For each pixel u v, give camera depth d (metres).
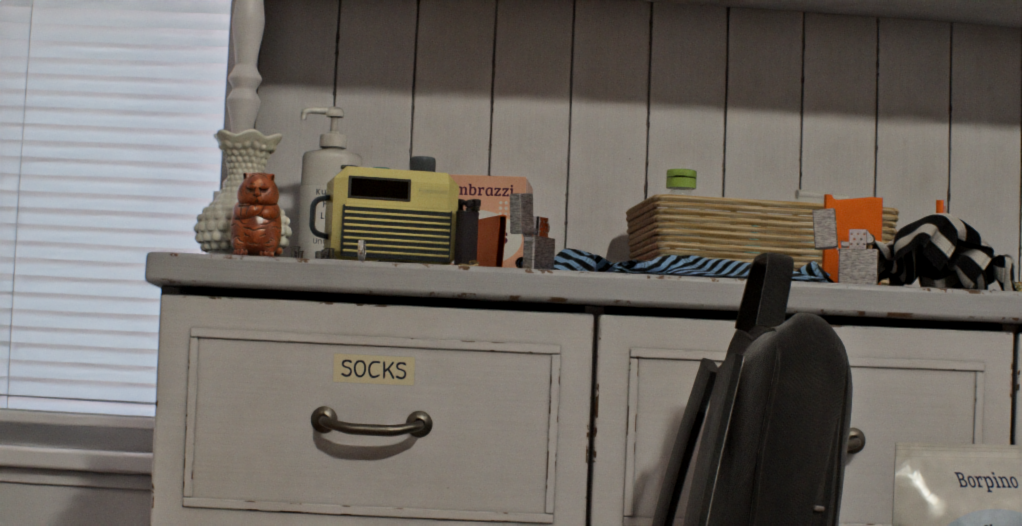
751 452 1.542
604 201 2.425
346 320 1.852
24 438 2.530
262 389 1.842
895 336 1.884
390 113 2.416
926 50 2.465
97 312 2.508
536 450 1.855
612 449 1.860
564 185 2.423
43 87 2.531
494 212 2.235
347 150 2.409
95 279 2.512
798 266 2.198
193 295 1.847
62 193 2.516
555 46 2.434
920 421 1.880
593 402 1.881
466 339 1.858
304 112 2.247
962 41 2.469
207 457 1.835
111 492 2.467
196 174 2.535
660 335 1.870
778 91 2.449
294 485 1.838
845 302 1.867
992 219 2.455
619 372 1.865
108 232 2.519
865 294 1.869
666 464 1.862
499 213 2.235
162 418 1.835
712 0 2.418
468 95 2.423
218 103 2.541
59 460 2.441
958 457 1.641
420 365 1.853
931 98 2.461
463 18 2.430
